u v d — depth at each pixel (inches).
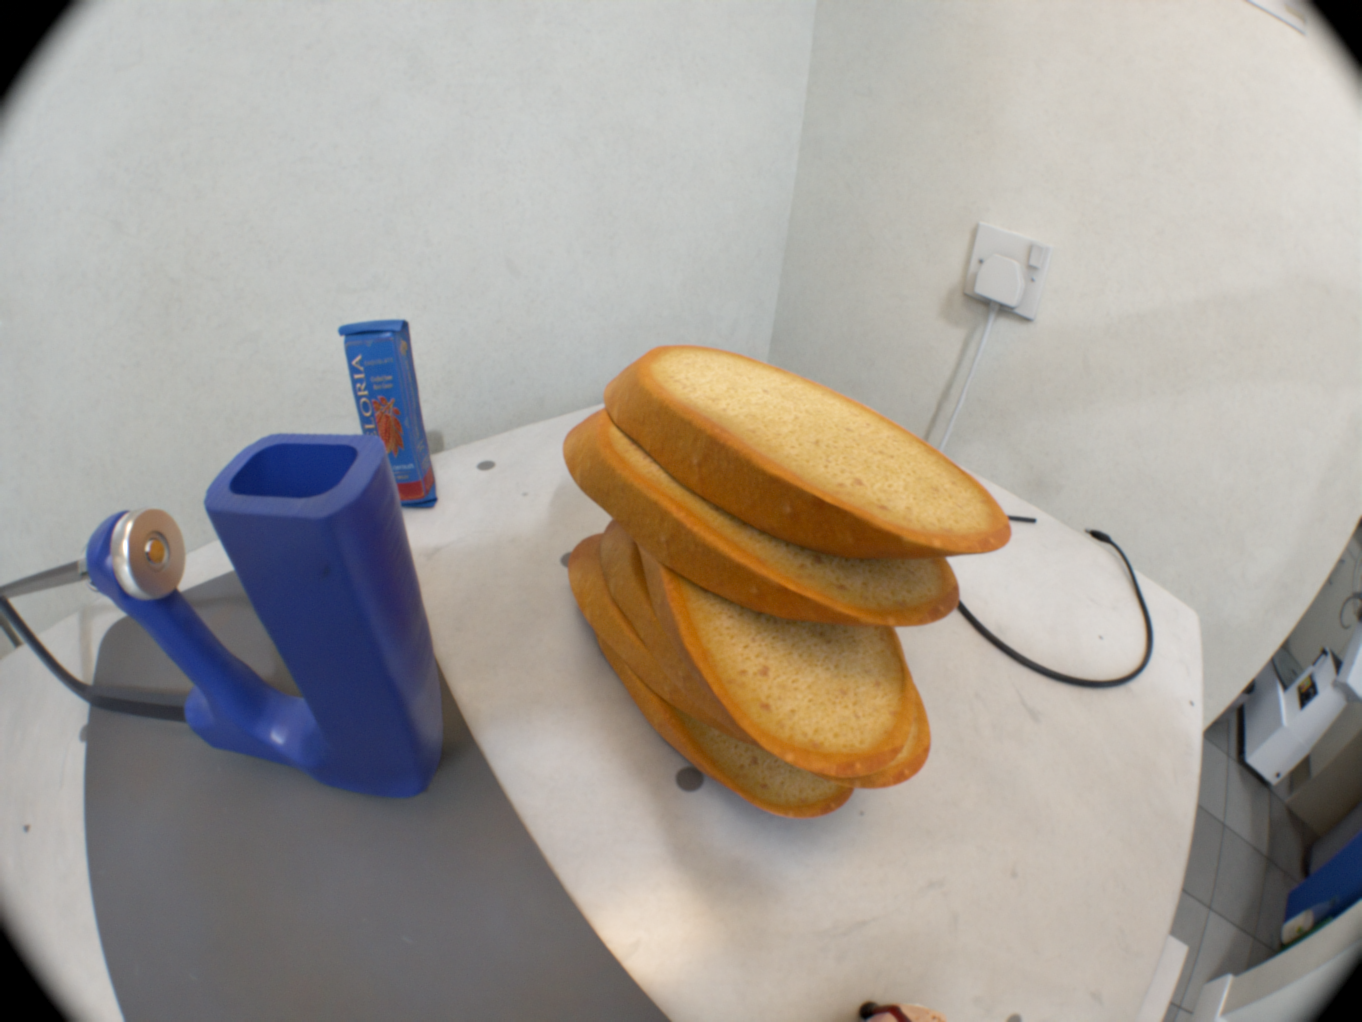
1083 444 16.51
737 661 4.32
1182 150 8.21
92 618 5.62
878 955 4.28
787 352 26.64
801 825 5.91
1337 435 6.63
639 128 15.13
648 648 6.24
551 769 6.29
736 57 15.43
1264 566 10.65
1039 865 5.02
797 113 19.30
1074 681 7.88
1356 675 15.16
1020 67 11.34
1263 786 28.00
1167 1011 11.62
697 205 18.97
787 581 4.02
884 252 20.19
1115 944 3.51
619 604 6.77
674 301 21.07
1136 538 15.59
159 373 8.09
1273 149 4.64
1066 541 12.29
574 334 18.50
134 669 5.18
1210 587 13.01
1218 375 10.86
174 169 5.57
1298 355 7.49
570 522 10.93
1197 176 8.27
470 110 10.99
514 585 9.17
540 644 8.12
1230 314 9.59
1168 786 5.63
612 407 6.30
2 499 3.84
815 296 23.93
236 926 2.87
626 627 6.62
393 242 11.92
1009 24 10.38
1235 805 27.83
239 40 4.55
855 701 4.02
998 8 10.19
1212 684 13.22
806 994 3.91
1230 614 12.28
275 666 6.45
